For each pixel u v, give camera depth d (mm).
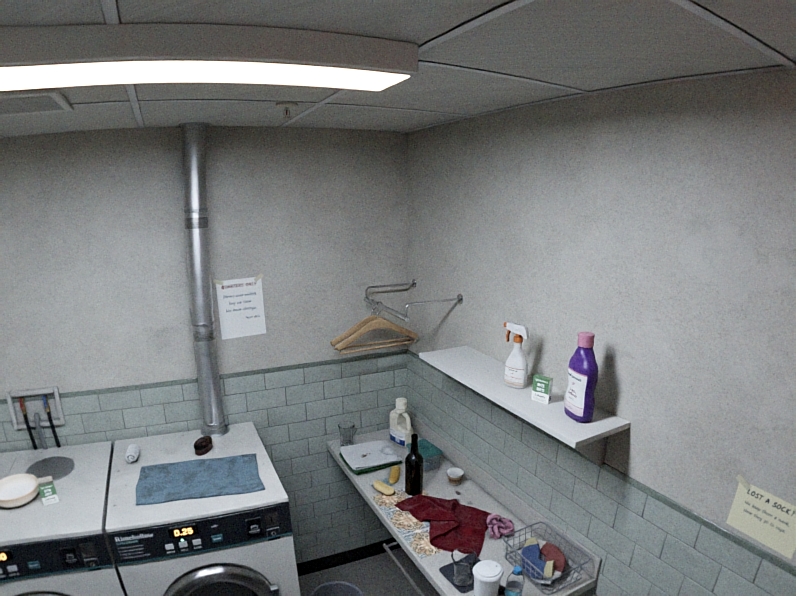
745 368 1066
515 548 1735
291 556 1812
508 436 1973
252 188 2220
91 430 2051
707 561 1147
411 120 2098
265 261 2312
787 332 960
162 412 2201
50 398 1937
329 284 2480
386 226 2562
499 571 1397
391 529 1883
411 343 2698
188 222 2017
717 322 1134
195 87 1302
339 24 862
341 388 2610
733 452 1097
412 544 1773
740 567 1052
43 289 1864
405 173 2554
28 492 1496
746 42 759
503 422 1998
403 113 1914
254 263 2290
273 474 1911
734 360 1094
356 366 2626
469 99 1606
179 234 2108
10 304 1800
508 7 756
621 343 1431
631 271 1375
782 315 970
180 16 743
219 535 1652
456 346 2286
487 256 2010
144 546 1530
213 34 806
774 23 653
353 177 2432
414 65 994
